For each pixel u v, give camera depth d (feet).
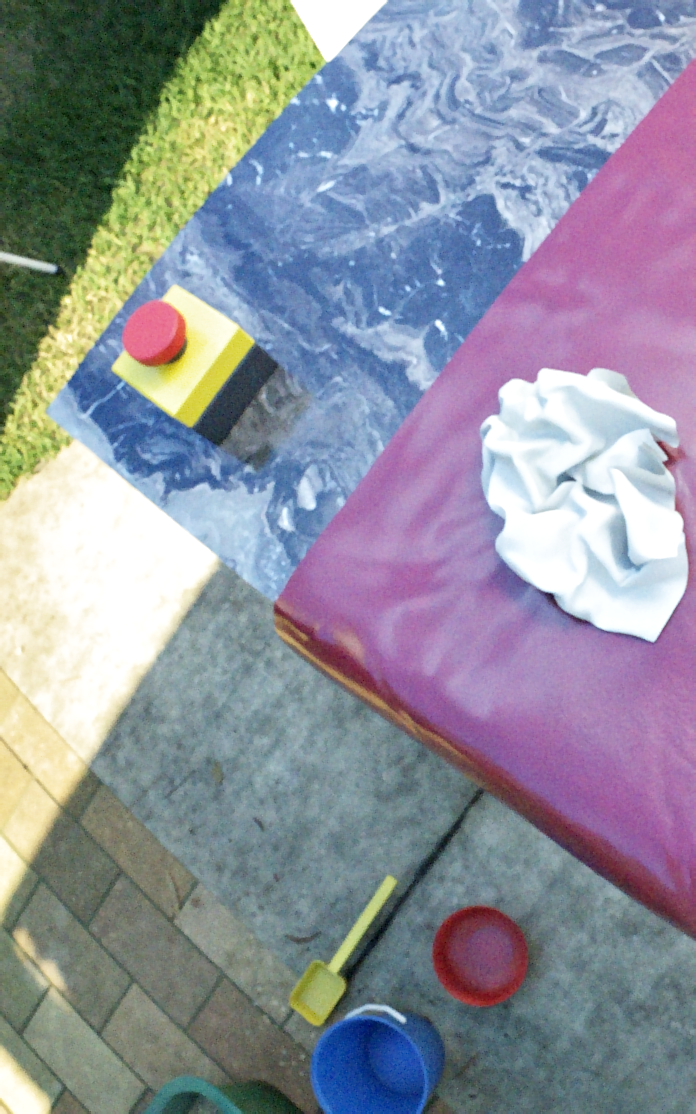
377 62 2.074
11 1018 3.994
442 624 1.727
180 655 4.329
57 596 4.468
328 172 2.008
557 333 1.854
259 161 2.039
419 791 4.085
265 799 4.136
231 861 4.084
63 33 5.444
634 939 3.870
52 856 4.163
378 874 4.018
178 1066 3.887
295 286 1.944
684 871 1.592
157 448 1.888
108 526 4.525
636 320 1.845
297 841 4.080
